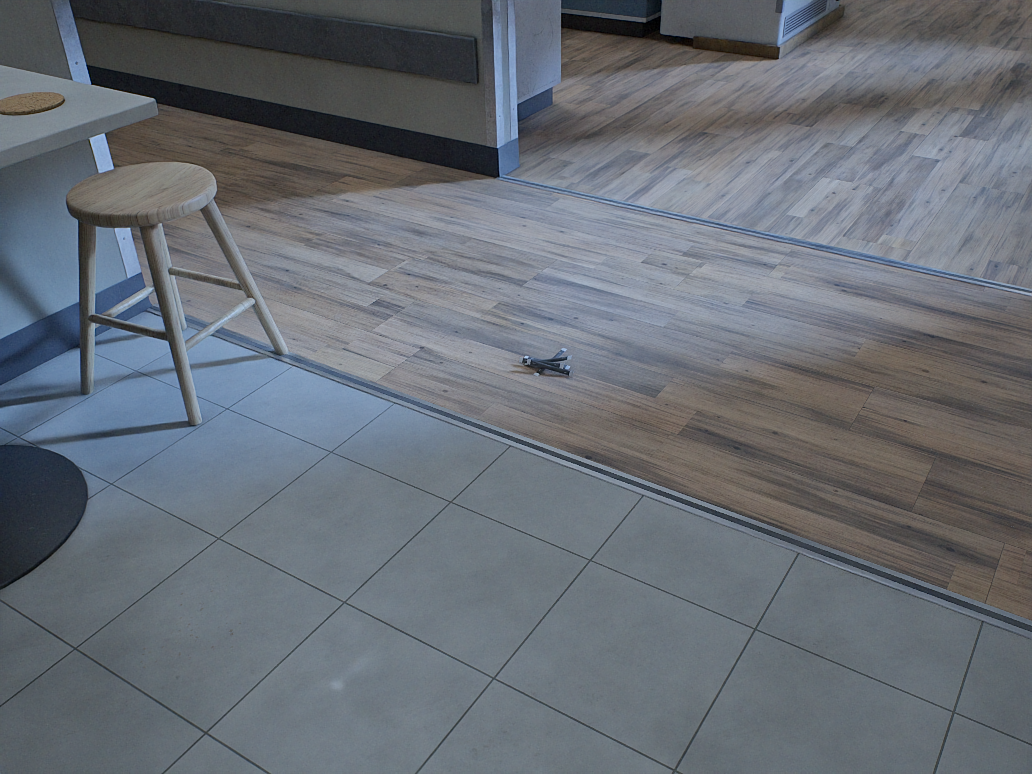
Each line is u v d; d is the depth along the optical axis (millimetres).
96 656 1519
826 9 4743
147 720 1415
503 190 3093
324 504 1814
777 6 4211
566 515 1772
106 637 1551
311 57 3389
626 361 2213
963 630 1523
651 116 3680
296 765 1346
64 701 1447
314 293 2529
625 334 2315
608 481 1849
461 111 3144
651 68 4230
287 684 1464
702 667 1473
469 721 1400
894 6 5101
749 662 1479
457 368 2204
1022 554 1661
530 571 1653
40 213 2160
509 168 3224
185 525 1773
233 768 1344
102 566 1688
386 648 1518
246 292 2156
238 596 1620
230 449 1965
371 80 3289
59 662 1510
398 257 2698
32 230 2155
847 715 1395
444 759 1348
